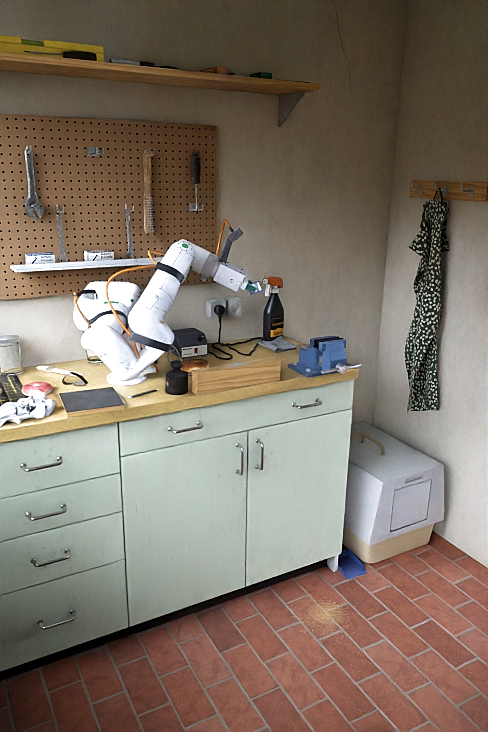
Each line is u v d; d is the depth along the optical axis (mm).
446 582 2335
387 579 2348
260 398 1954
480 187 2192
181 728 1704
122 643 2008
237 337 2439
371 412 2924
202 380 1806
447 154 2325
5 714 1739
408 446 2607
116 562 1861
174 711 1758
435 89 2334
